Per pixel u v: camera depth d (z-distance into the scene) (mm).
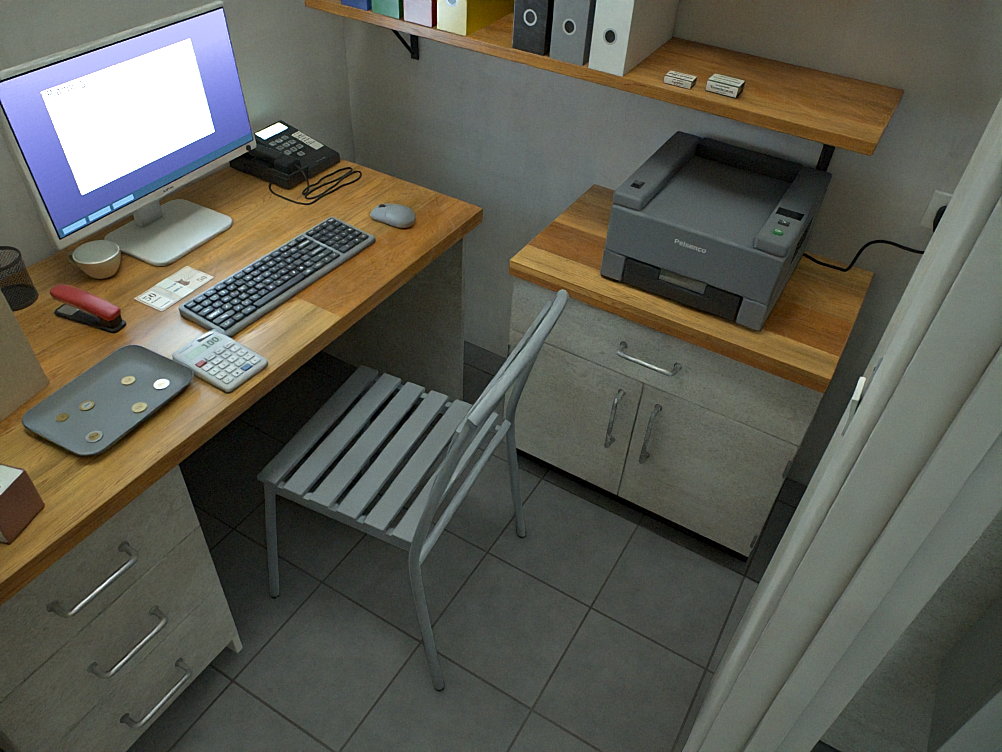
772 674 849
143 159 1534
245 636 1773
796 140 1677
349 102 2282
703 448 1758
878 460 620
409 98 2160
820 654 771
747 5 1575
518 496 1911
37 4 1418
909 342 557
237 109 1707
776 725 879
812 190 1568
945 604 1199
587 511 2097
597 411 1870
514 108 2001
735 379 1601
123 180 1509
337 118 2262
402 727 1636
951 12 1405
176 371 1352
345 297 1555
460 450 1194
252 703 1658
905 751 1447
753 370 1565
